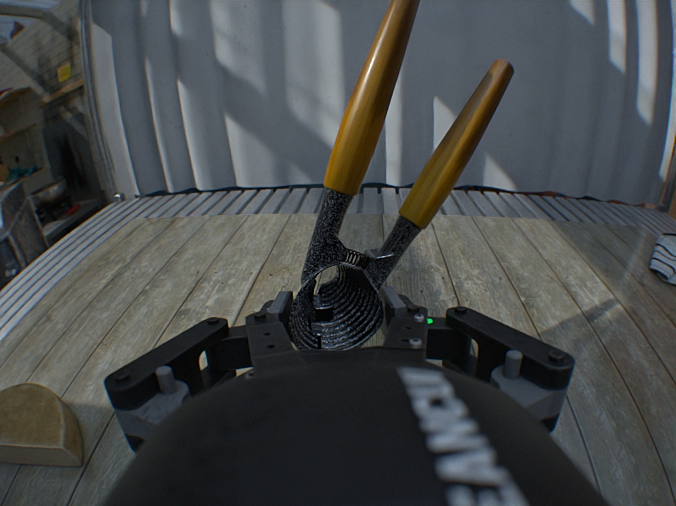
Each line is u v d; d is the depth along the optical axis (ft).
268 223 1.488
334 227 0.436
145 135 1.904
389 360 0.223
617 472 0.371
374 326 0.489
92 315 0.901
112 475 0.438
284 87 1.668
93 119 1.671
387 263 0.479
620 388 0.554
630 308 0.801
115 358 0.742
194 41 1.503
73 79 4.494
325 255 0.450
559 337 0.756
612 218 1.475
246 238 1.363
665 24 0.934
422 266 1.121
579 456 0.442
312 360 0.282
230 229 1.452
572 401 0.568
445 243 1.259
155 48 1.522
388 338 0.280
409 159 1.833
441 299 0.955
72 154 5.420
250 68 1.584
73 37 3.956
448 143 0.430
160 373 0.240
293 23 1.460
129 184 2.089
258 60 1.557
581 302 0.871
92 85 1.555
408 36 0.351
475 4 1.302
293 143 1.851
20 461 0.358
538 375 0.230
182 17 1.403
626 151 1.557
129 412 0.208
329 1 1.344
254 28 1.451
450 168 0.431
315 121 1.770
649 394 0.503
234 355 0.367
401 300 0.450
